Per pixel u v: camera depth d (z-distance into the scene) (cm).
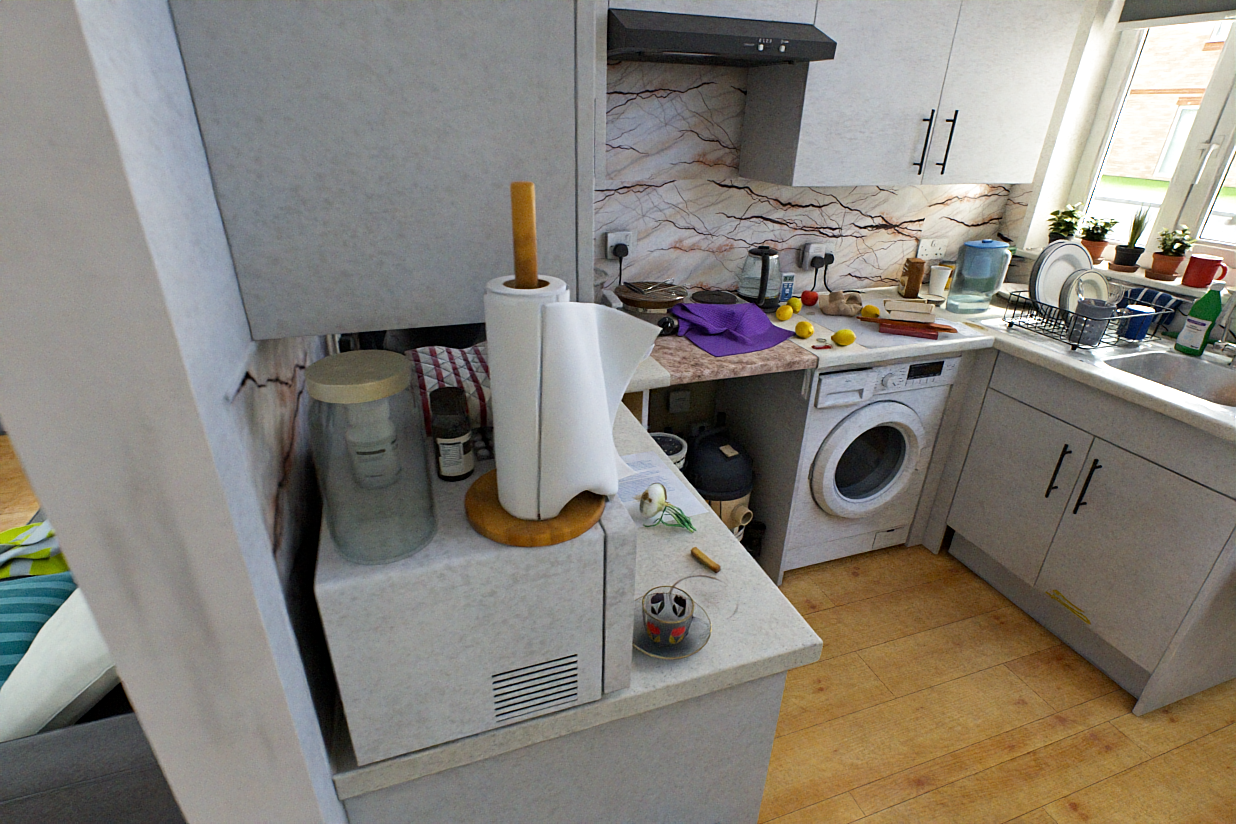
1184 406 158.6
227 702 51.0
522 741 73.3
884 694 186.9
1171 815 156.2
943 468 237.9
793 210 230.8
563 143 58.9
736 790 97.4
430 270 59.8
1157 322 211.4
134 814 101.1
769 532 228.9
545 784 81.1
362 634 59.1
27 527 173.1
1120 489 178.4
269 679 51.4
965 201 255.4
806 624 87.6
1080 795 160.3
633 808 90.1
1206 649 177.4
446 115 54.7
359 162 54.0
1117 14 225.1
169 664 47.8
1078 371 181.8
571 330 57.4
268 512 54.7
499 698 68.7
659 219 215.1
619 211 209.2
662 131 202.7
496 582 61.8
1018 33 193.8
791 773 163.8
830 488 215.0
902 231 251.3
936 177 206.4
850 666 196.1
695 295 216.9
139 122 37.2
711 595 92.3
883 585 230.4
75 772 98.3
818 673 193.3
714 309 204.1
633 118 198.0
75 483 40.2
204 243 46.9
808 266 237.3
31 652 118.9
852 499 225.3
